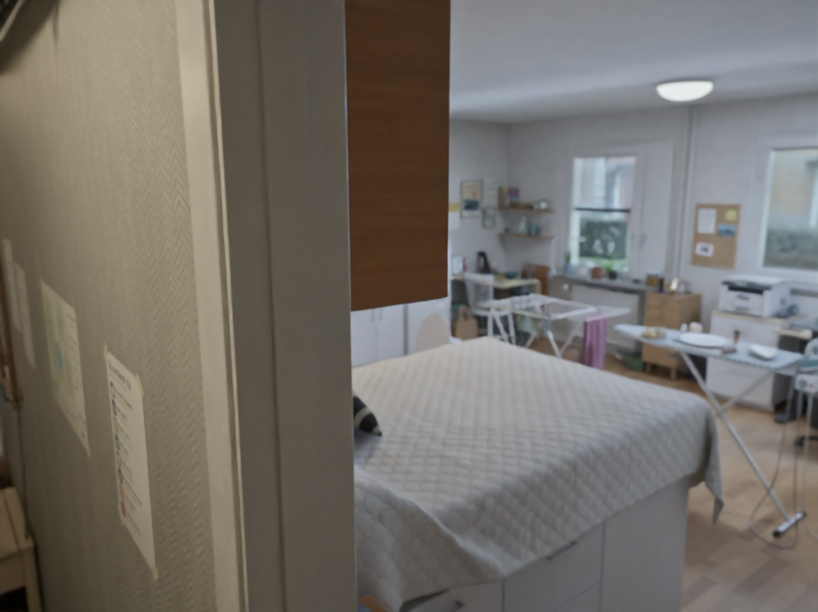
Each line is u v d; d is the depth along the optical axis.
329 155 0.589
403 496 1.560
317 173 0.584
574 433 2.069
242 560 0.606
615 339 6.543
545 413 2.238
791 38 3.065
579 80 4.277
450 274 6.835
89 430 1.225
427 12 0.783
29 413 2.128
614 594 2.302
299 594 0.635
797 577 2.959
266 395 0.587
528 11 2.523
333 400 0.634
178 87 0.598
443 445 1.970
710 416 2.445
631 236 6.342
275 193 0.554
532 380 2.600
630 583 2.361
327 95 0.579
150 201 0.717
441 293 0.868
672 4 2.444
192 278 0.633
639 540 2.355
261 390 0.583
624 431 2.138
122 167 0.796
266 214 0.560
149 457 0.865
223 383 0.575
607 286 6.666
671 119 5.894
